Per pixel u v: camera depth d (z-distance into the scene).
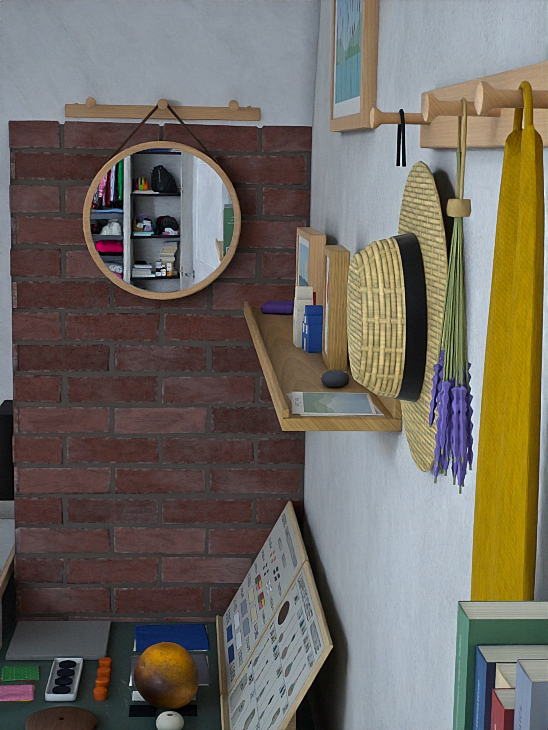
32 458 2.979
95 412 2.972
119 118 2.869
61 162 2.882
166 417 2.984
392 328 1.337
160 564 3.039
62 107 2.849
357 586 2.065
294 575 2.589
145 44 2.780
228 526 3.034
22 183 2.885
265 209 2.922
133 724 2.492
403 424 1.635
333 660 2.395
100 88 2.829
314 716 2.742
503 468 0.876
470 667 0.620
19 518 2.998
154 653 2.547
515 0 1.086
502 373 0.888
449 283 1.116
